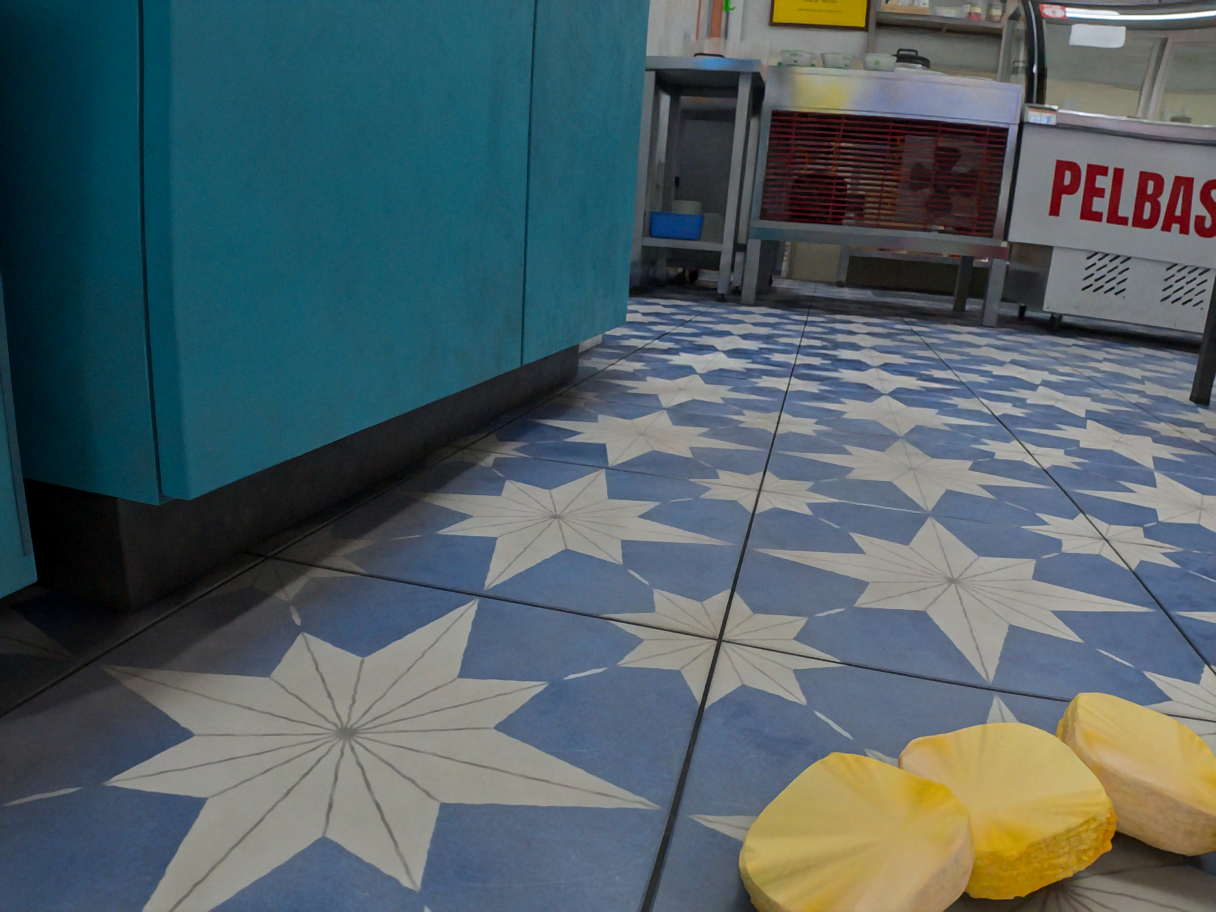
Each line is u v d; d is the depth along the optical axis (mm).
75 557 444
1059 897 284
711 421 1006
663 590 523
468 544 574
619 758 356
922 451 932
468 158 627
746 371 1398
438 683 403
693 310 2427
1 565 323
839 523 673
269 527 558
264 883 271
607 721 382
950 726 396
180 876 268
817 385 1309
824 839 263
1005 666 457
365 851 292
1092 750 305
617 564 558
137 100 337
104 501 426
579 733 371
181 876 268
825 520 677
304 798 316
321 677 400
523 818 316
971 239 2519
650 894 284
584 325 1003
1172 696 429
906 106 2466
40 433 401
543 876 288
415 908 268
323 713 372
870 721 397
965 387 1394
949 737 325
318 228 455
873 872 244
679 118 3135
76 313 375
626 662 434
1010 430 1079
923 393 1305
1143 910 279
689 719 388
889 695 421
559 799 328
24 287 380
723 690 414
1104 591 570
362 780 330
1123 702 345
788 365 1496
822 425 1027
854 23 4300
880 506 725
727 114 3260
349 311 497
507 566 542
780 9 4375
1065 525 709
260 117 393
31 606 438
